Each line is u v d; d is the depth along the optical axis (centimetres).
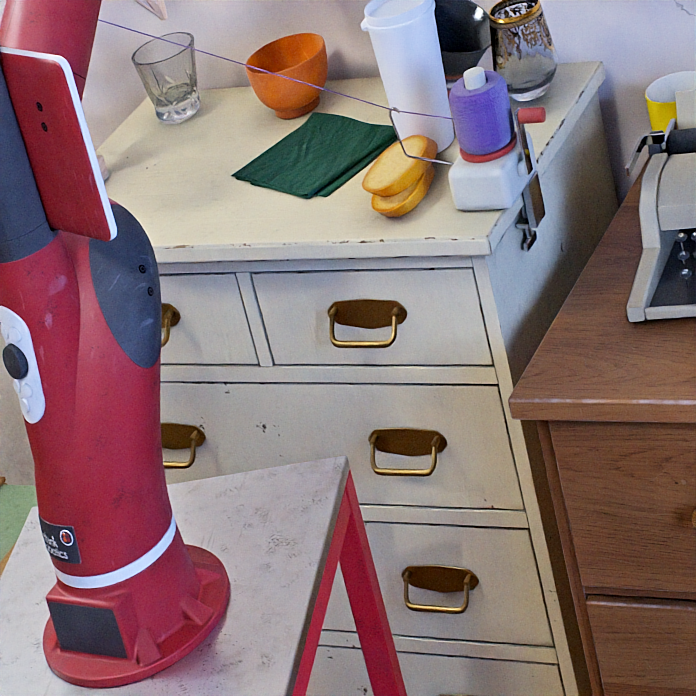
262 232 265.2
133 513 214.5
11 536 343.9
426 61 264.4
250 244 263.8
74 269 210.9
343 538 235.7
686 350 237.4
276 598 221.7
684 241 255.1
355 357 266.8
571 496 244.6
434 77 265.8
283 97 288.0
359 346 261.2
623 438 237.6
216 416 282.1
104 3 313.5
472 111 248.2
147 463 214.3
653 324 244.0
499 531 269.2
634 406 232.4
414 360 262.8
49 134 199.0
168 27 310.2
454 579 276.1
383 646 247.4
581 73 276.7
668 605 245.9
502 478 265.1
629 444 237.6
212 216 273.2
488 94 247.8
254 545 231.0
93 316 209.9
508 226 252.3
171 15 309.0
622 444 238.0
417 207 258.5
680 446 234.6
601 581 248.4
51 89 195.6
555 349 245.6
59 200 203.0
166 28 310.5
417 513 273.9
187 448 287.2
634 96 281.1
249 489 240.6
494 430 262.2
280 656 213.3
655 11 274.1
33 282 206.0
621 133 284.6
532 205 255.3
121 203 284.8
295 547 228.4
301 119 290.5
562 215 270.9
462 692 285.0
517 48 270.0
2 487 357.7
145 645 217.7
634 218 265.9
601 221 282.3
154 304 212.5
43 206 205.8
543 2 280.8
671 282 248.1
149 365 212.1
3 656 227.3
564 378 239.9
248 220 269.2
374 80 294.4
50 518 215.7
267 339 272.3
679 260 251.8
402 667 287.8
